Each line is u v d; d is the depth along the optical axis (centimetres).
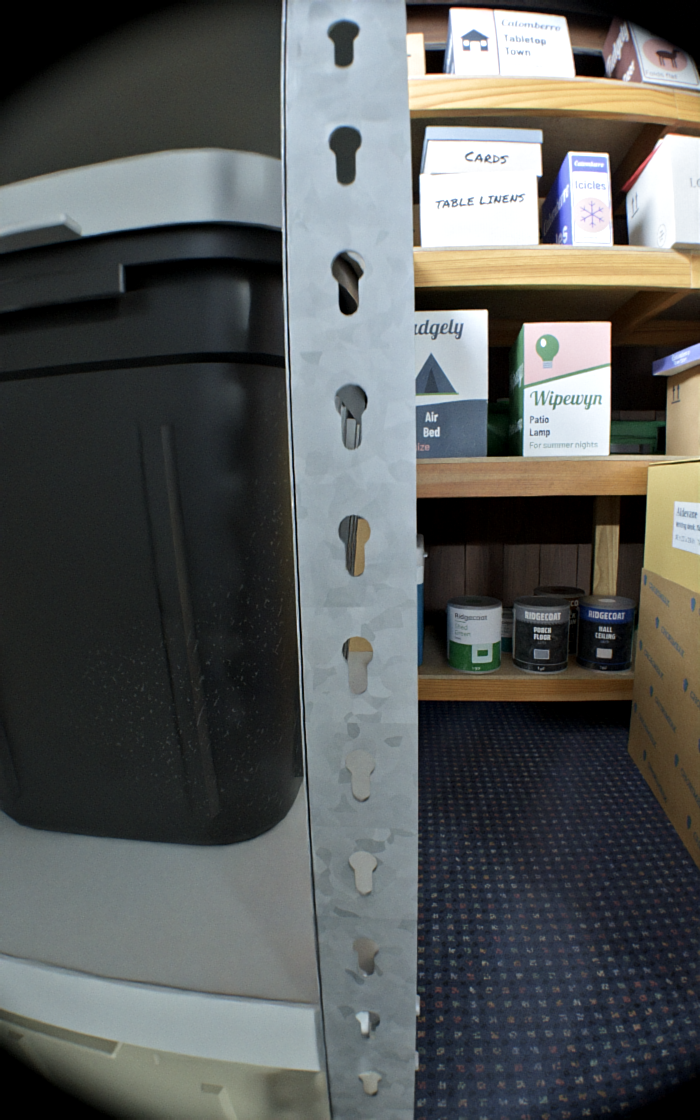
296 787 33.0
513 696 147.3
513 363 150.1
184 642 25.4
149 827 29.2
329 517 15.8
